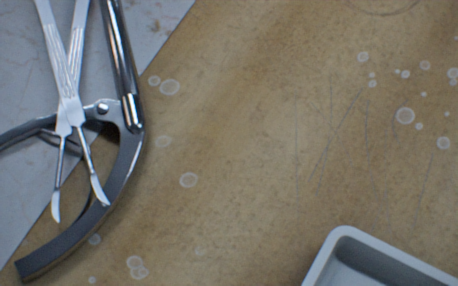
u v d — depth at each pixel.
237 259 0.530
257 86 0.580
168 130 0.566
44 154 0.558
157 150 0.560
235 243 0.534
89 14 0.602
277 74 0.584
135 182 0.551
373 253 0.514
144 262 0.529
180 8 0.604
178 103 0.574
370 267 0.525
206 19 0.602
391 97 0.577
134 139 0.547
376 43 0.594
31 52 0.589
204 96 0.577
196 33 0.597
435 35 0.597
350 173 0.554
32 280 0.524
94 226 0.525
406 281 0.520
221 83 0.581
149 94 0.577
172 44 0.593
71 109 0.551
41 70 0.583
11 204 0.543
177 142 0.563
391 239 0.536
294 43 0.594
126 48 0.572
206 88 0.579
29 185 0.549
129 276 0.525
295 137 0.564
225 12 0.604
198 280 0.525
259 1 0.608
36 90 0.577
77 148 0.559
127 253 0.531
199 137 0.564
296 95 0.577
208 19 0.602
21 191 0.547
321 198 0.547
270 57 0.589
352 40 0.595
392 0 0.609
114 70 0.567
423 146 0.562
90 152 0.548
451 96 0.577
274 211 0.543
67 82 0.559
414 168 0.556
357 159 0.558
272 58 0.589
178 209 0.544
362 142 0.563
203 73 0.584
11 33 0.596
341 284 0.522
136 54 0.589
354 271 0.525
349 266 0.526
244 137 0.564
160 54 0.590
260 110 0.573
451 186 0.550
